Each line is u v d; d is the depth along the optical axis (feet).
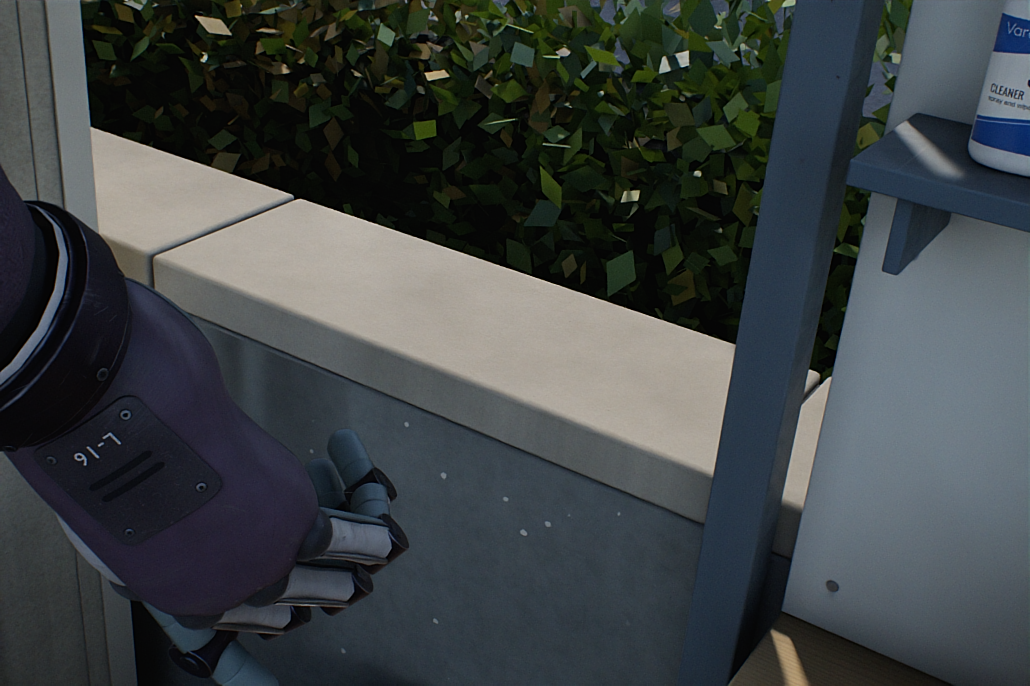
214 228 5.207
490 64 6.823
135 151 5.897
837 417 3.437
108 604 5.190
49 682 5.056
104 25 7.604
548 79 6.058
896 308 3.233
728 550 3.616
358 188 7.301
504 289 4.877
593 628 4.356
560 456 4.130
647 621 4.209
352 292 4.755
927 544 3.425
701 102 5.219
